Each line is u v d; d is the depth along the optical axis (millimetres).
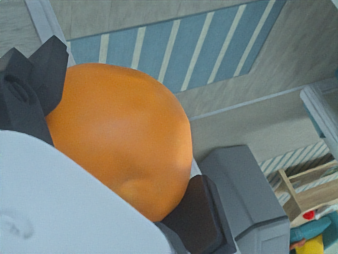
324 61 3193
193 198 185
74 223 85
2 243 70
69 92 158
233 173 3609
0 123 112
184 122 173
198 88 2816
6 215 77
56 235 79
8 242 71
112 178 157
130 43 2208
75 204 91
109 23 2043
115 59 2263
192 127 3224
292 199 4741
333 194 4807
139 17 2088
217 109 3149
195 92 2841
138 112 160
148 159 159
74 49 2088
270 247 3502
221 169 3615
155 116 163
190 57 2504
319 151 4891
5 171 83
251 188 3609
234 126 3494
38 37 1341
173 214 187
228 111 3241
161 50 2350
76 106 155
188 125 176
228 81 2891
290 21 2609
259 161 4393
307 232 6021
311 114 3584
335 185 4861
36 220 78
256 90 3146
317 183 6032
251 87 3081
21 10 1379
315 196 4762
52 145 117
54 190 89
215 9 2255
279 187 4945
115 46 2183
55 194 88
